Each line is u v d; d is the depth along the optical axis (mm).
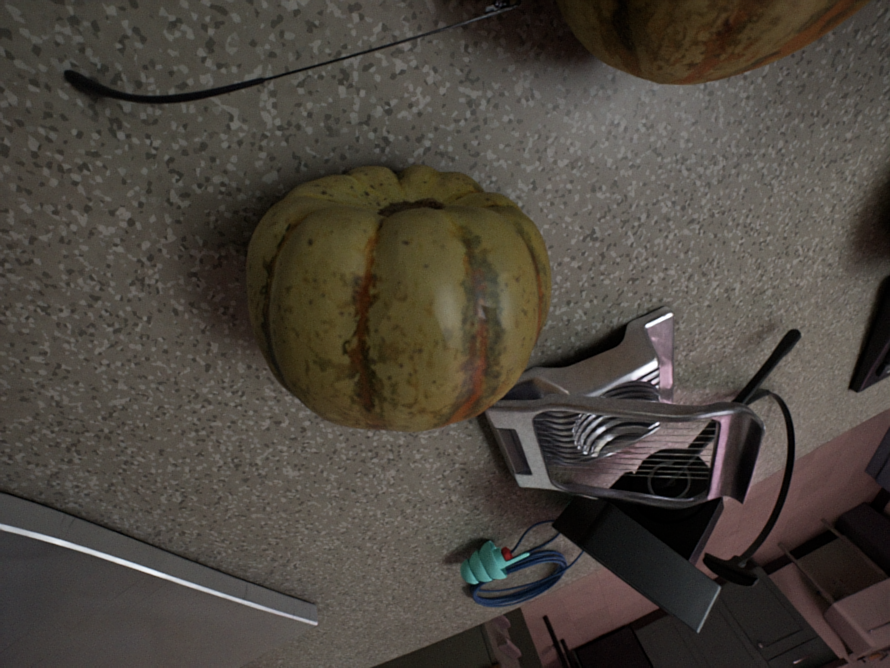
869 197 241
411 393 109
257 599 283
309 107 146
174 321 175
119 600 240
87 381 178
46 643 245
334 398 114
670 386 275
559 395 217
